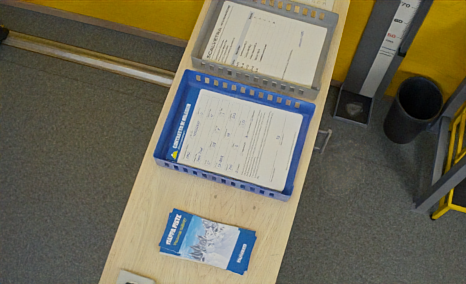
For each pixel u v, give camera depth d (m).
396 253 2.323
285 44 1.637
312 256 2.314
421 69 2.262
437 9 1.899
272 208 1.476
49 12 2.683
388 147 2.493
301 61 1.619
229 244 1.408
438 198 2.209
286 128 1.536
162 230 1.448
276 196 1.454
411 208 2.388
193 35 1.654
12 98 2.536
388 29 2.083
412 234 2.353
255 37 1.643
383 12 2.002
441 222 2.373
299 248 2.325
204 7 1.690
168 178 1.498
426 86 2.310
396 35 2.099
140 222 1.454
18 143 2.458
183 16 2.429
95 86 2.566
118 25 2.624
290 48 1.633
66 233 2.321
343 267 2.299
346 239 2.342
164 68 2.605
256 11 1.677
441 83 2.305
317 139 2.498
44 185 2.393
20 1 2.666
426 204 2.304
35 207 2.357
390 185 2.430
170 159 1.498
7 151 2.443
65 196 2.378
